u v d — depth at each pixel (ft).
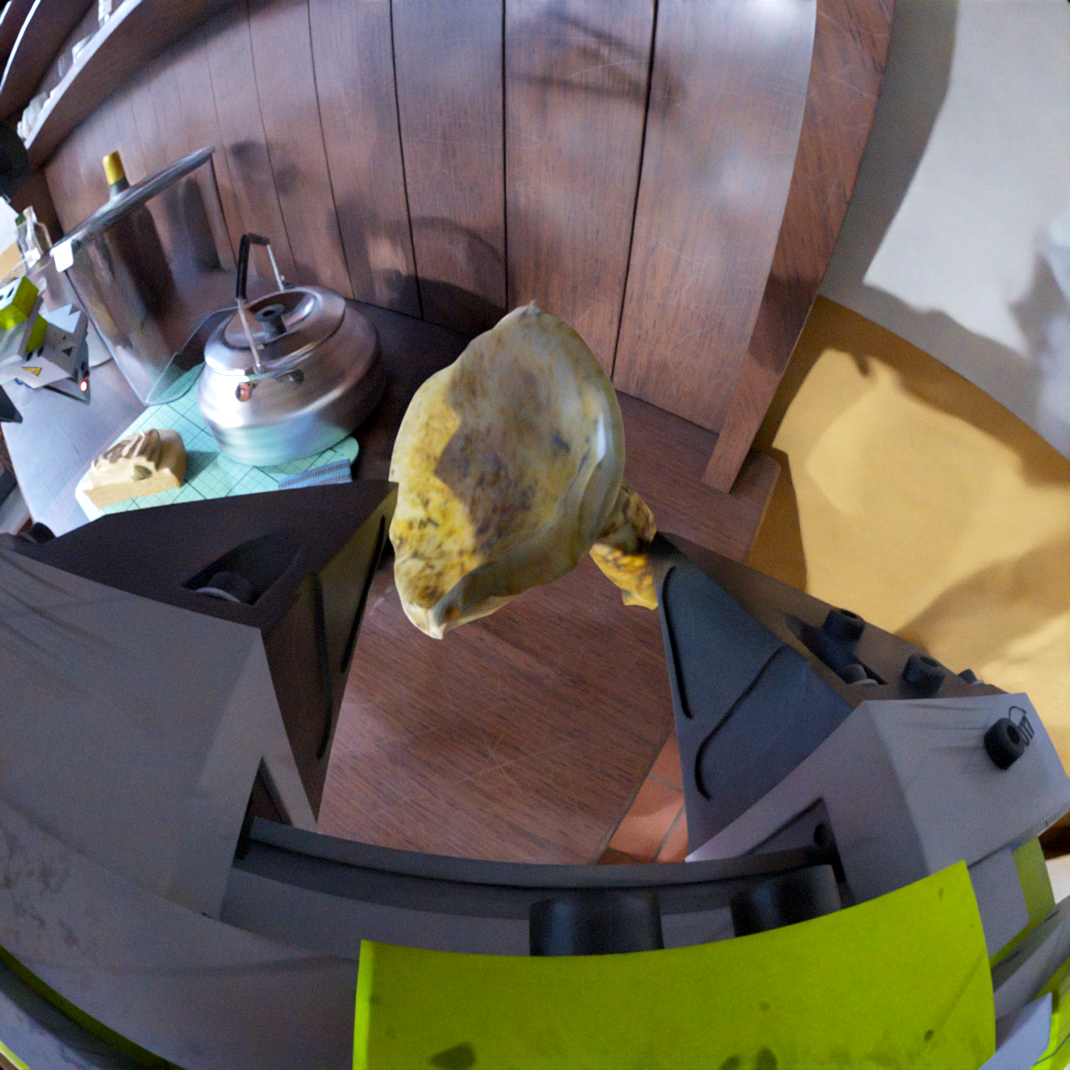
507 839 0.839
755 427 1.071
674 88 0.713
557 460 0.256
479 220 1.239
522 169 1.050
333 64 0.927
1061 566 0.954
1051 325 0.615
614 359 1.405
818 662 0.167
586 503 0.215
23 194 2.157
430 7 0.704
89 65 0.451
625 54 0.688
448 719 0.966
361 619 0.252
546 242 1.201
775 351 0.798
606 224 1.075
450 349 1.587
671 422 1.419
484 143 1.026
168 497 1.241
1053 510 0.889
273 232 1.674
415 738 0.941
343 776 0.889
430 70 0.881
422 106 0.988
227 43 0.879
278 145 1.273
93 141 1.588
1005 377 0.800
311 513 0.213
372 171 1.241
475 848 0.827
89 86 0.697
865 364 1.058
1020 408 0.815
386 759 0.915
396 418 1.410
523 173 1.058
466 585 0.245
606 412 0.217
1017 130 0.352
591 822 0.859
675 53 0.640
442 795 0.882
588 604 1.109
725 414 1.326
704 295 1.091
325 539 0.186
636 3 0.565
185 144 1.409
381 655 1.033
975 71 0.314
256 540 0.170
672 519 1.235
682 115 0.759
